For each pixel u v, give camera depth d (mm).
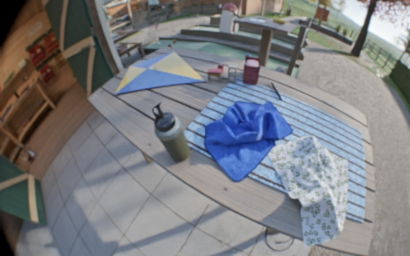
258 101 538
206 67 688
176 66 680
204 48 2300
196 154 398
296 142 433
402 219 773
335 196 330
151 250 734
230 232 885
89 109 1528
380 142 1468
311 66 2558
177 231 853
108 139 1251
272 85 603
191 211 954
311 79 2192
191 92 558
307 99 583
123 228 785
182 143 330
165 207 947
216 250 801
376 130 1610
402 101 2728
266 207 322
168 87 577
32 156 776
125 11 6165
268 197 338
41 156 917
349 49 5151
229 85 590
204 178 359
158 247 759
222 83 603
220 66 629
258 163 385
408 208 832
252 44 2964
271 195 341
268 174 370
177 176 356
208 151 398
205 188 343
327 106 571
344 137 464
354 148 436
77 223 669
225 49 2374
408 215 776
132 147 1225
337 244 253
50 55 1089
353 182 355
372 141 1464
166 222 881
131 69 679
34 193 498
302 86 644
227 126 409
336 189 343
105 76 1069
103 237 689
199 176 361
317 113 528
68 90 1944
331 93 2008
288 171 362
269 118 425
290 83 647
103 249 627
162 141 292
